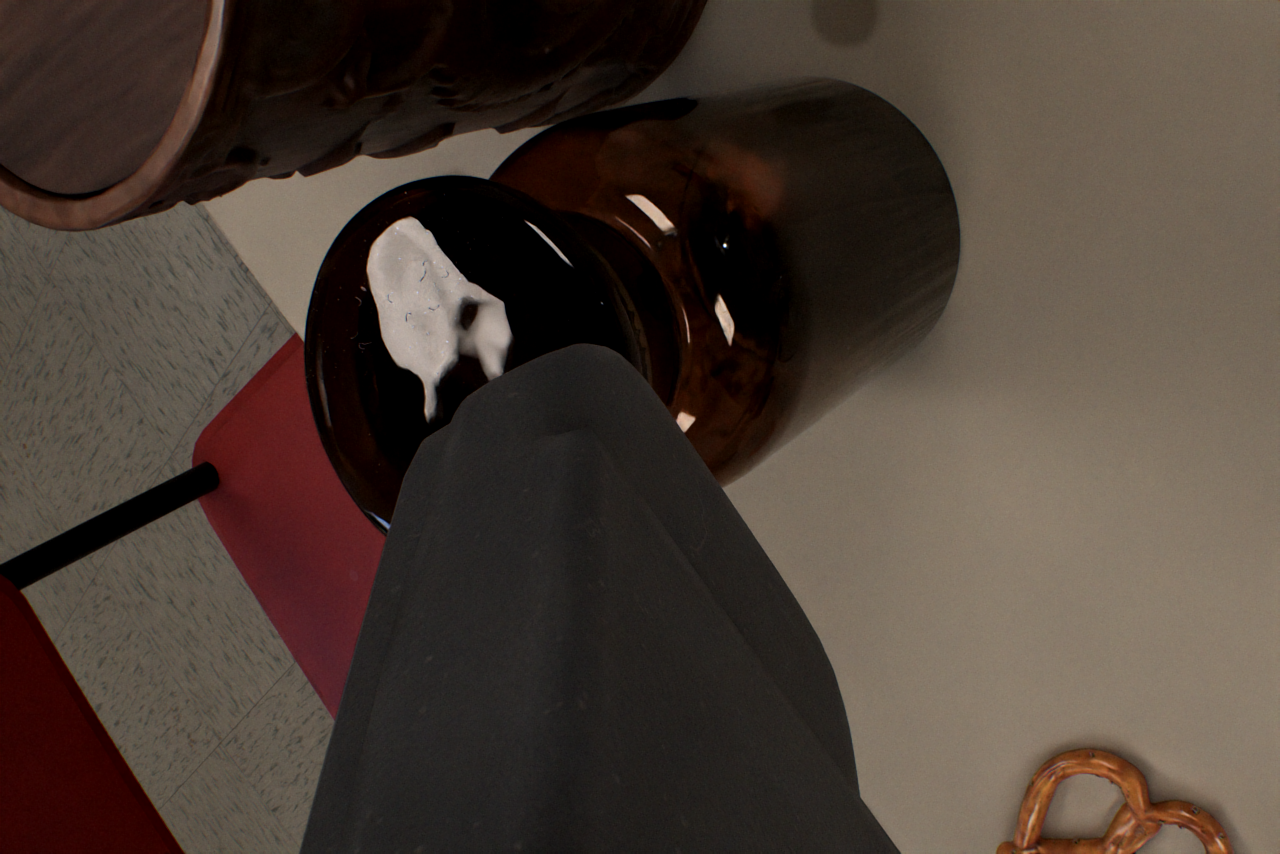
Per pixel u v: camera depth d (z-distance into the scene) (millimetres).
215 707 1773
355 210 369
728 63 297
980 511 298
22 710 749
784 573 331
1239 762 282
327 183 371
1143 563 281
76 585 1873
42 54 201
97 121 199
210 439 891
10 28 204
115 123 197
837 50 282
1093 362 274
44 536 1881
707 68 300
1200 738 286
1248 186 246
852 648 327
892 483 308
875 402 304
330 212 374
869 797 338
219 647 1723
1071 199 266
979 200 276
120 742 1946
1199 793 289
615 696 50
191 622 1740
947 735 320
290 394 834
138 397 1652
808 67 287
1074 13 254
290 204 381
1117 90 254
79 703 773
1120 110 255
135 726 1906
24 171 213
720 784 56
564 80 273
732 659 67
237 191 391
